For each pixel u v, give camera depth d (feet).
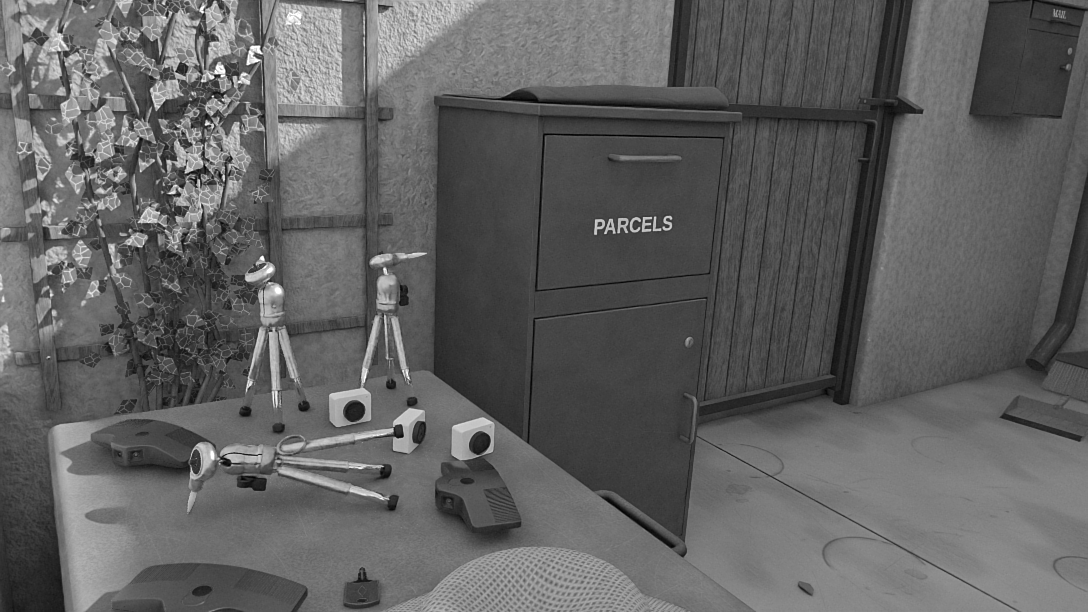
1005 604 5.767
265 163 5.144
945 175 9.156
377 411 3.684
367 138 5.388
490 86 5.855
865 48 8.281
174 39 4.701
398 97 5.506
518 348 5.014
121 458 2.978
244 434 3.375
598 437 5.418
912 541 6.520
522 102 4.648
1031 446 8.526
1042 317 11.000
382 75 5.410
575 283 4.998
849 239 8.901
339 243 5.534
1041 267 10.860
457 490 2.770
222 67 4.705
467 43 5.679
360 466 2.997
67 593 2.327
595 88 4.872
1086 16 9.933
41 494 4.913
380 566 2.507
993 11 8.776
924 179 8.961
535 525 2.792
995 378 10.663
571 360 5.131
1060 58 8.994
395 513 2.820
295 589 2.237
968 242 9.750
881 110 8.499
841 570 6.058
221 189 5.040
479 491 2.775
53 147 4.511
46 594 5.069
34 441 4.821
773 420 8.850
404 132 5.590
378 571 2.481
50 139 4.495
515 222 4.898
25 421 4.770
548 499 2.974
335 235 5.505
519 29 5.868
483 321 5.373
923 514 6.966
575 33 6.126
